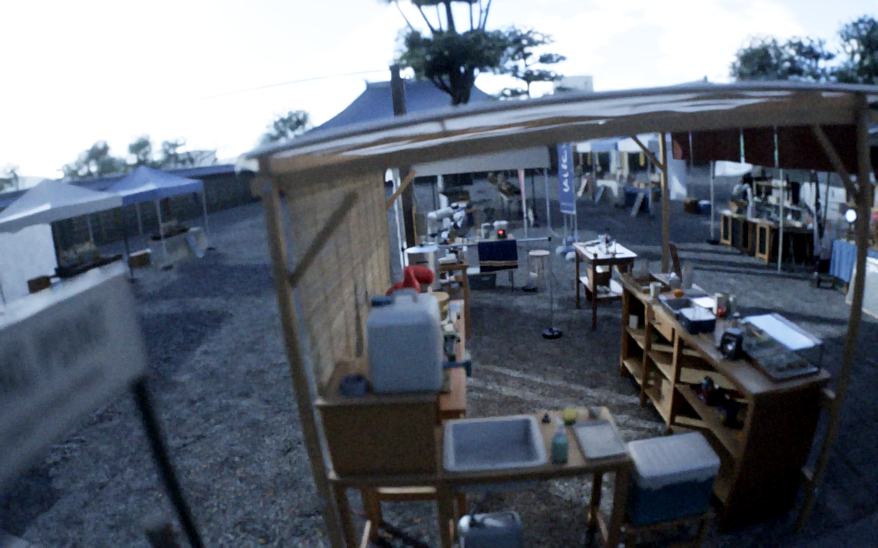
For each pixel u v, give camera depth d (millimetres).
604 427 2027
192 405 4181
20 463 483
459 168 4770
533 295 6639
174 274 10647
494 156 4715
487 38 25944
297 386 1763
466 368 1961
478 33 25495
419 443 1848
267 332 6093
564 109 1684
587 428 2041
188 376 4834
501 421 2215
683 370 2992
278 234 1634
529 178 32798
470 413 3747
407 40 25779
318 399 1863
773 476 1932
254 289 8355
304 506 2758
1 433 459
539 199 18787
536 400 3838
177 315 7154
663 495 1858
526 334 5270
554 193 20736
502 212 15631
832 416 1690
